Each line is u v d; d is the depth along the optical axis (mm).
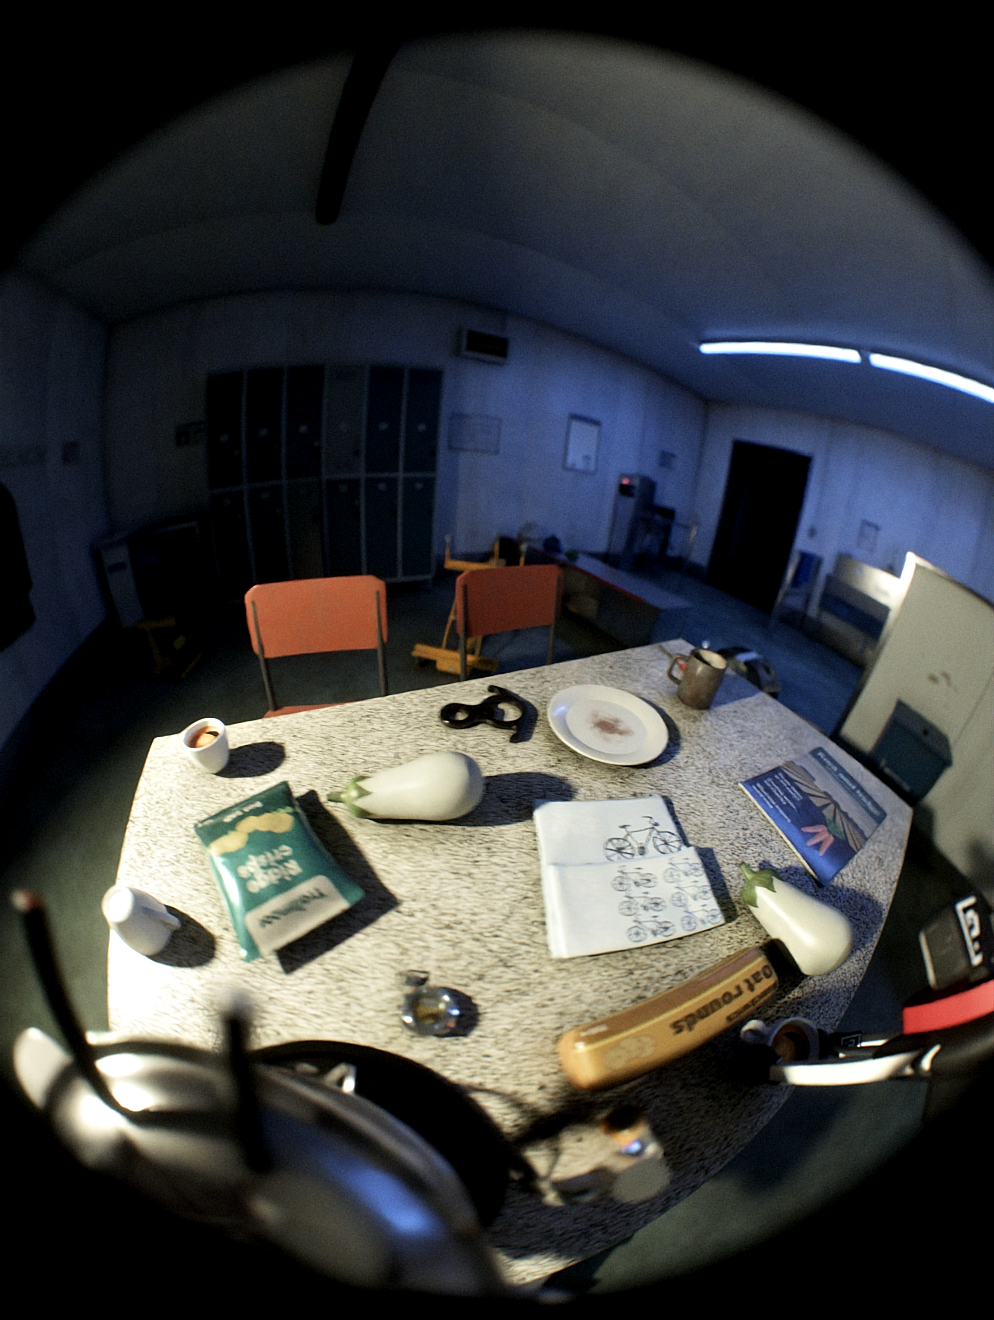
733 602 4113
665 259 1120
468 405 2815
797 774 463
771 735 563
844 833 345
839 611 2752
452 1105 134
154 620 1595
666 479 4247
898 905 661
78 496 1284
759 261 769
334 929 262
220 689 1685
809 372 1747
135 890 189
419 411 2317
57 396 699
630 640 2316
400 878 323
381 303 1968
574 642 2537
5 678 697
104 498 1649
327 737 488
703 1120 97
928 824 804
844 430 2290
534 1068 168
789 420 2891
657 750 496
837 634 3089
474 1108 135
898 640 1016
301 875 272
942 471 1347
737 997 164
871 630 2471
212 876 272
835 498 2723
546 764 486
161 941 182
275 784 400
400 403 2224
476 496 3337
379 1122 66
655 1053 139
